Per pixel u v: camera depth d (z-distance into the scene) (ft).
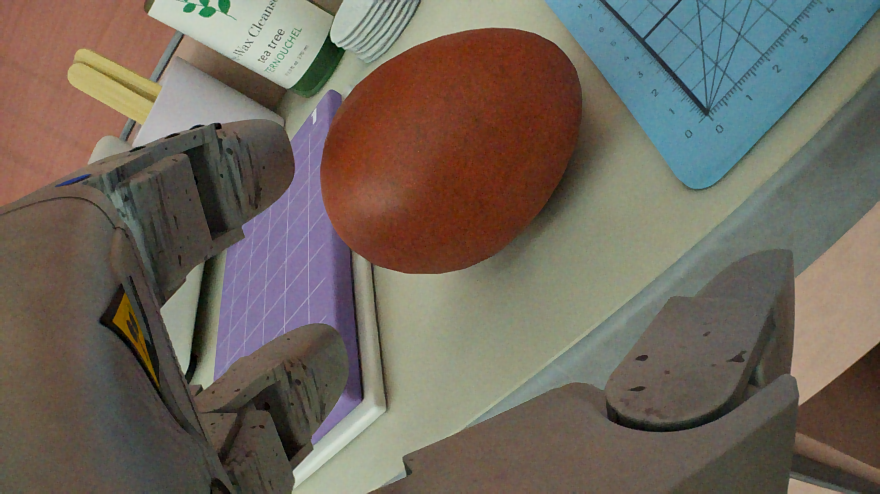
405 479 0.199
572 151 0.569
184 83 1.333
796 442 0.959
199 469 0.177
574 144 0.564
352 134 0.540
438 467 0.202
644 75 0.562
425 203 0.523
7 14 1.395
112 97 1.350
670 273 0.477
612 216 0.545
